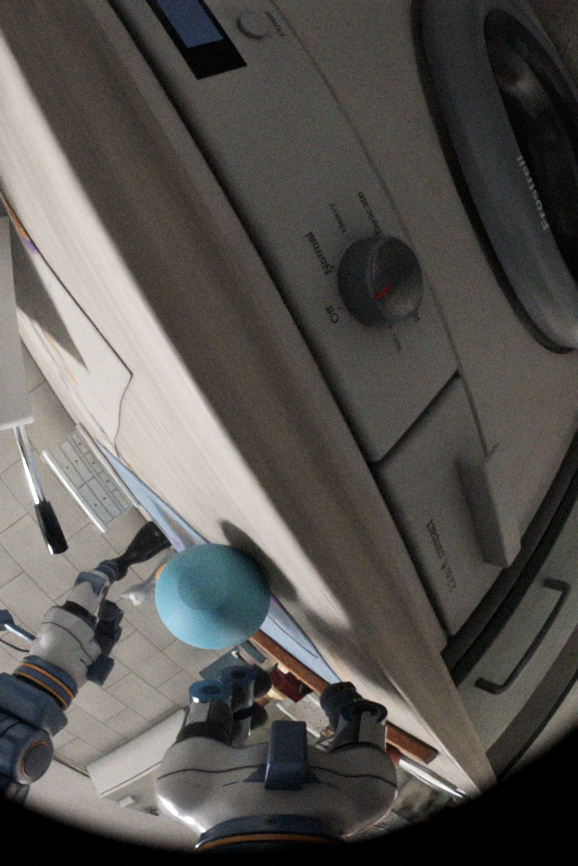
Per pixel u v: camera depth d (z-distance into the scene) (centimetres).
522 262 30.6
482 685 28.9
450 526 29.1
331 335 23.8
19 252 25.5
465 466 28.3
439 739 22.6
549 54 39.8
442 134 31.8
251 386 15.0
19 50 11.2
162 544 61.3
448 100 28.6
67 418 69.9
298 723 13.9
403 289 23.4
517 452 34.7
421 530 27.5
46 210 16.1
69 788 61.2
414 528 27.1
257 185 21.9
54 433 68.8
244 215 22.0
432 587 28.8
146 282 13.4
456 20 27.4
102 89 12.6
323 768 12.3
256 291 21.9
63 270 18.9
